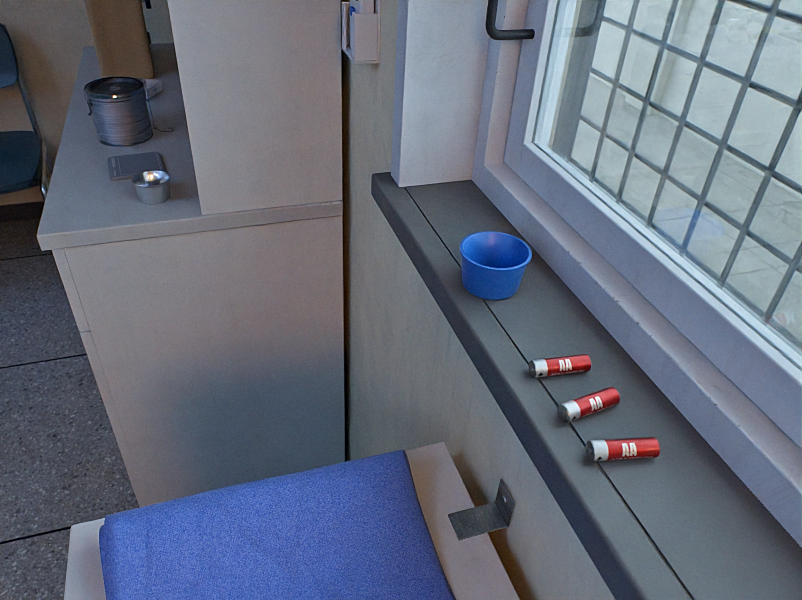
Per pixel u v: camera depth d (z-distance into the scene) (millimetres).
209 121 913
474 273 580
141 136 1197
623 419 480
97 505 1591
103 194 1036
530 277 628
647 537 400
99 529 551
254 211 1015
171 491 1354
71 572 561
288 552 568
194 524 559
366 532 580
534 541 569
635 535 400
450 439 754
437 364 758
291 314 1169
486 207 741
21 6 2234
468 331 565
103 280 1011
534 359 530
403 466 623
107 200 1021
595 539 408
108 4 1370
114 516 558
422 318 787
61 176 1081
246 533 565
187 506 569
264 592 548
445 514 627
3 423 1787
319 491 592
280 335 1191
